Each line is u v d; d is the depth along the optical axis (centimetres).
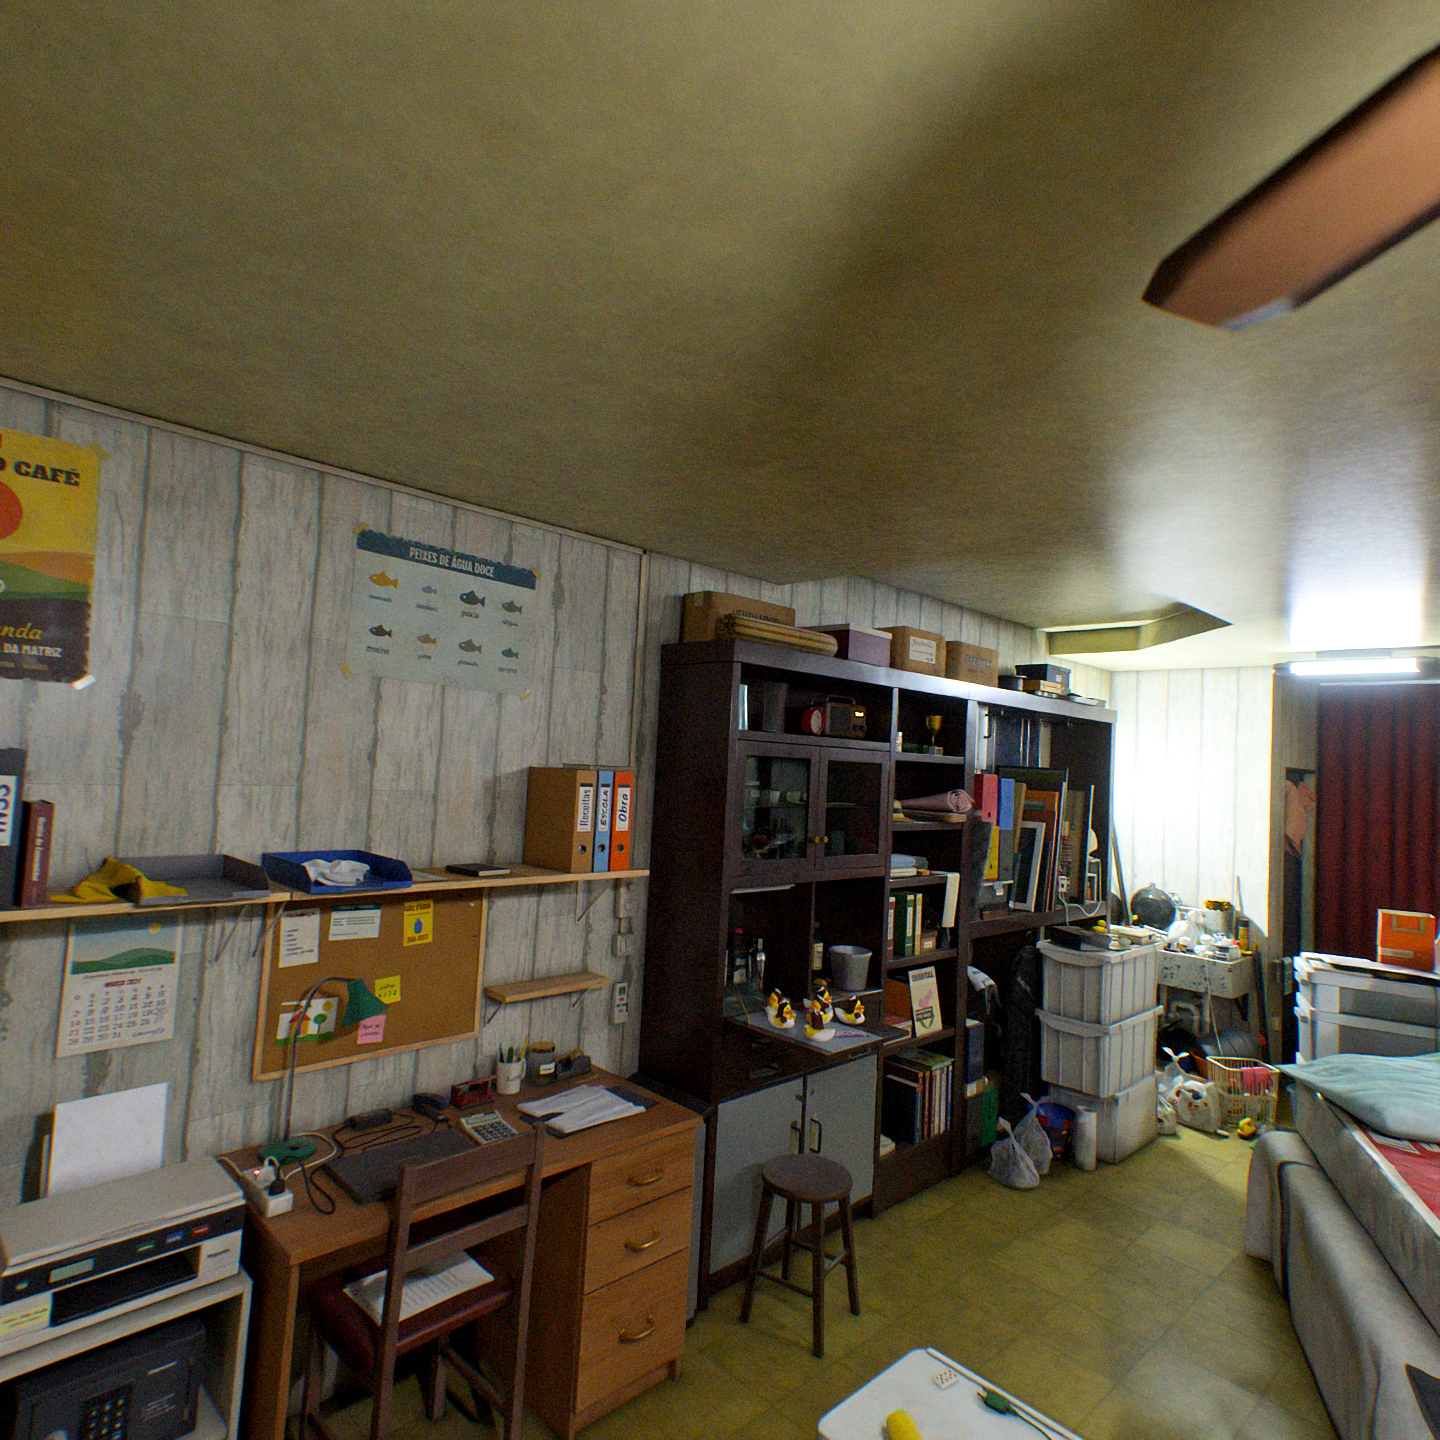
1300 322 151.0
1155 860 599.6
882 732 381.4
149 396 211.1
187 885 220.0
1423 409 182.9
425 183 125.5
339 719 256.7
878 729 383.0
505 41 100.2
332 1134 248.8
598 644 319.9
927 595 464.0
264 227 138.9
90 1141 206.0
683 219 130.0
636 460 234.8
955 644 418.9
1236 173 115.7
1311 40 95.7
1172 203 121.9
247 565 240.1
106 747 218.8
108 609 219.0
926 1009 403.9
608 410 202.1
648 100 107.5
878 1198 374.0
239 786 238.9
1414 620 397.2
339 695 256.7
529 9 95.9
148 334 178.6
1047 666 503.1
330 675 255.0
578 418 207.9
